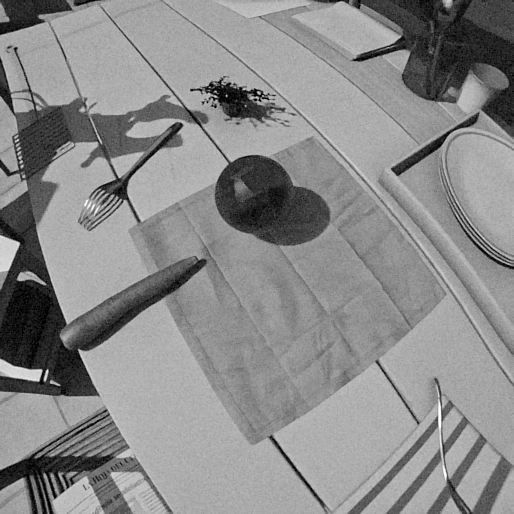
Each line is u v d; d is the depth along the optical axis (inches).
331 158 16.99
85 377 38.66
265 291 14.01
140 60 20.71
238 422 11.82
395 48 22.41
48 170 16.54
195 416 11.89
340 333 13.33
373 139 17.82
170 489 10.49
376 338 13.25
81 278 14.03
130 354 12.79
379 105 19.27
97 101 18.86
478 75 18.85
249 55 20.84
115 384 12.22
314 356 12.94
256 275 14.28
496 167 16.54
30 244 46.24
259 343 13.11
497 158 16.70
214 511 10.17
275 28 22.77
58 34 23.30
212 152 16.99
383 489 10.45
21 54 22.07
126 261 14.44
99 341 12.92
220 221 15.29
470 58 38.95
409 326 13.45
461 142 16.54
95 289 13.85
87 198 15.76
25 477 19.27
